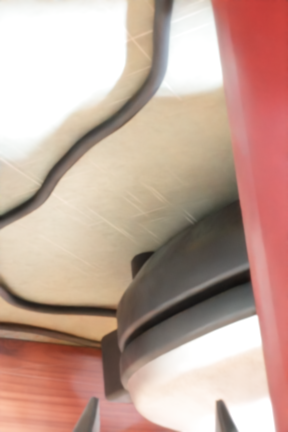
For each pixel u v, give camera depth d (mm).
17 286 510
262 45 220
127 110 330
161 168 386
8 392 582
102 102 332
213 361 369
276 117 210
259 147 213
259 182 211
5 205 408
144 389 414
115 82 320
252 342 353
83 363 627
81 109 335
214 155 379
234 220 373
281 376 194
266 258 204
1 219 413
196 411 406
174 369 389
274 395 197
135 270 475
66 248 462
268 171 208
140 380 416
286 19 218
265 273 204
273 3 221
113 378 491
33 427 582
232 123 229
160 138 361
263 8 223
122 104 334
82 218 429
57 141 357
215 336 367
